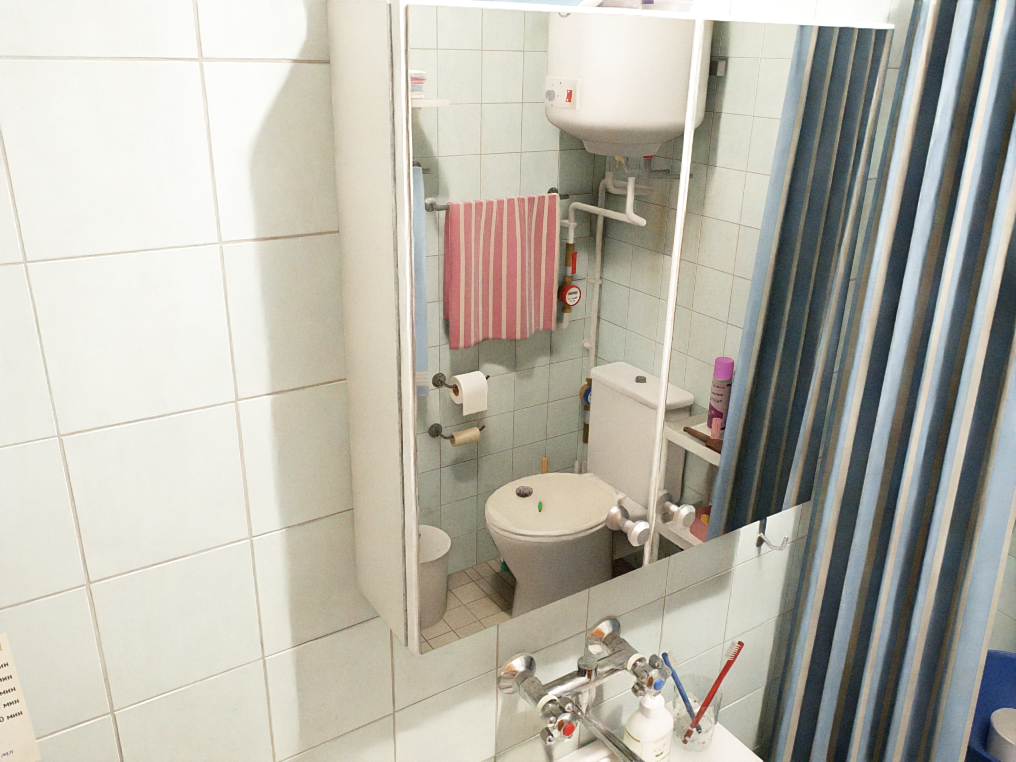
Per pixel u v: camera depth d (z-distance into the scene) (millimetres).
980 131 1018
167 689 847
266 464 827
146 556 789
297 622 909
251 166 727
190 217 713
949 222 1115
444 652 1046
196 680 863
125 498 760
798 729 1471
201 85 685
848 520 1324
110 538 765
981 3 1011
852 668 1374
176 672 847
